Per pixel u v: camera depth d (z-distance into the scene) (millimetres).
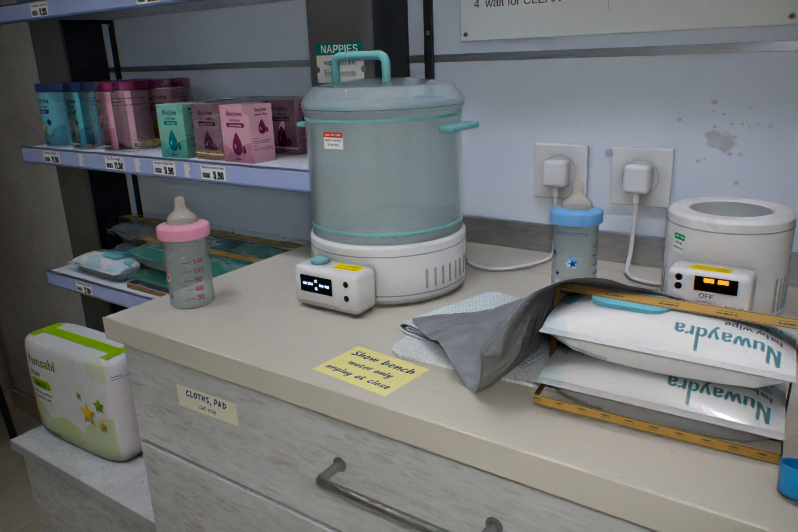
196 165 1112
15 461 2159
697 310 543
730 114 867
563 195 1017
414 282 845
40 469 1525
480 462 563
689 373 530
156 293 1320
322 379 669
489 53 1033
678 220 748
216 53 1377
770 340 510
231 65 1359
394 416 606
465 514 617
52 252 2041
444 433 577
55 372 1437
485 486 594
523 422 577
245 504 824
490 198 1102
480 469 593
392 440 646
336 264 844
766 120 845
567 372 581
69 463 1428
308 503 750
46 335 1490
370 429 629
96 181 1618
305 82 1261
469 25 1034
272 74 1304
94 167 1288
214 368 748
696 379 530
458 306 798
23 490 2008
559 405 575
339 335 773
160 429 893
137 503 1289
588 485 508
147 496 1309
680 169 920
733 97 860
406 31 1104
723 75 859
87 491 1361
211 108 1099
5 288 2299
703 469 504
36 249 2094
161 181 1599
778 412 515
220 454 826
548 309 629
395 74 1096
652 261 966
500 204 1094
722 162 887
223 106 1079
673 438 533
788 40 810
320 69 1100
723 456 519
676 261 760
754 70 838
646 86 916
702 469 504
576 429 563
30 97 1874
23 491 2003
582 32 939
